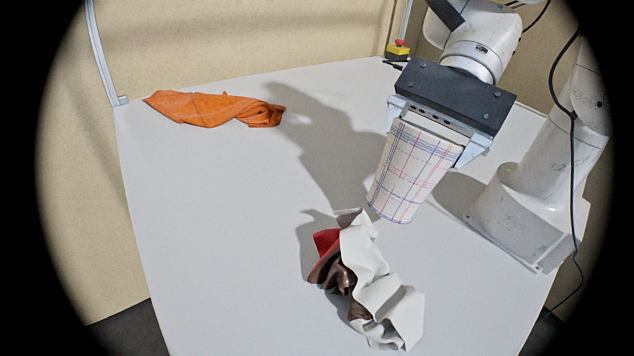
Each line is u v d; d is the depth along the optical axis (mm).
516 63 957
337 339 233
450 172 461
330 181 412
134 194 350
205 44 678
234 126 519
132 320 961
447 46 307
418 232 346
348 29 962
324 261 264
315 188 396
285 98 646
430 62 298
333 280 265
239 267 283
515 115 715
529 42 890
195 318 234
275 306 254
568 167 258
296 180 407
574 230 250
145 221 317
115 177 702
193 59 679
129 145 439
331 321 247
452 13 283
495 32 268
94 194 682
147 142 451
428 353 227
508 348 228
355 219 281
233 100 559
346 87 743
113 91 530
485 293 279
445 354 226
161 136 470
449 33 300
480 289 283
